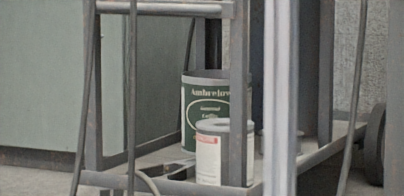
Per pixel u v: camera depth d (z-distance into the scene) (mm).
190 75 2263
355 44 2590
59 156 2584
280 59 1203
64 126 2507
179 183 1838
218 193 1806
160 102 2588
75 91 2479
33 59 2519
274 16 1199
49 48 2494
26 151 2627
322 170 2605
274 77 1211
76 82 2474
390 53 1882
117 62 2416
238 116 1782
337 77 2623
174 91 2655
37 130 2544
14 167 2638
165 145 2263
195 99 2162
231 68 1775
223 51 2753
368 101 2596
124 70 2420
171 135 2286
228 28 2738
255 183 1935
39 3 2488
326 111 2215
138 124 2492
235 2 1751
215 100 2147
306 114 2354
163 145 2254
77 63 2465
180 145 2290
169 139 2279
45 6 2482
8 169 2615
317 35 2344
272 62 1207
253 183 1935
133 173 1770
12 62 2548
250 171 1873
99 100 1920
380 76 2573
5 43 2549
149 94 2533
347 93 2618
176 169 2017
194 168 1988
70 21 2457
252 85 2390
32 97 2536
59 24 2472
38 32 2502
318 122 2267
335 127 2509
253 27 2367
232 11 1746
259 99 2369
